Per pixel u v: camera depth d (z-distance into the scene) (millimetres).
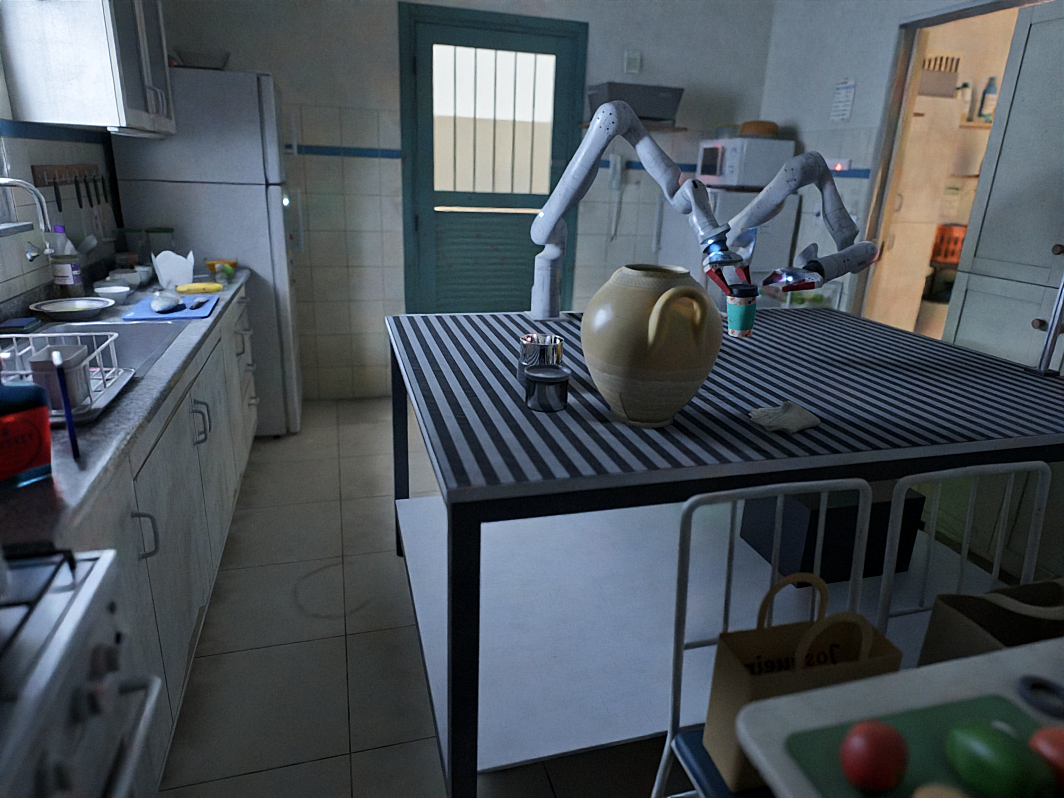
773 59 4139
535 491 1093
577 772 1609
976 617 1253
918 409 1522
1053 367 2176
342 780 1562
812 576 1079
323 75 3525
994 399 1619
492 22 3669
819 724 794
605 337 1246
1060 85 2117
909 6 3165
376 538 2575
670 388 1258
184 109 2867
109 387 1410
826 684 1018
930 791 631
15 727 614
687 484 1188
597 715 1473
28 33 1997
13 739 603
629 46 3925
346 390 4080
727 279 2442
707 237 1805
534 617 1786
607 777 1599
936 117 4151
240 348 2886
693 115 4166
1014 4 2736
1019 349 2289
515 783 1573
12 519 930
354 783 1555
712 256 1815
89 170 2651
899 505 1206
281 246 3145
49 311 1976
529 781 1580
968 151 4835
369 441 3471
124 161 2864
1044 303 2193
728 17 4038
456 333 2035
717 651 1069
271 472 3081
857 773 681
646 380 1244
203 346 2093
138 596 1320
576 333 2101
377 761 1615
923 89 4113
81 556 878
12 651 714
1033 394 1672
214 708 1749
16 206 2047
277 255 3152
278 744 1650
